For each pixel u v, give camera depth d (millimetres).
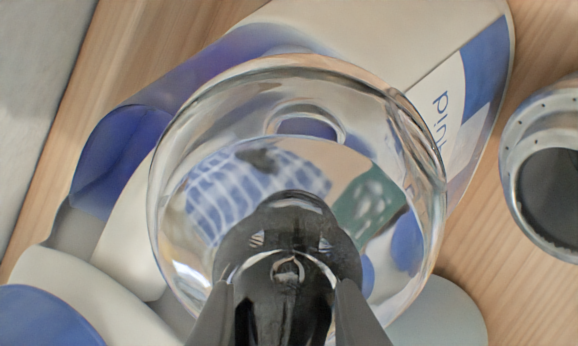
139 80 649
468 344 642
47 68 621
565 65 598
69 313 467
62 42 617
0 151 636
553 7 590
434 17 562
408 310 633
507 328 666
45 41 603
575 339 649
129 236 483
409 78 541
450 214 640
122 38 613
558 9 589
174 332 491
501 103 609
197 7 649
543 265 642
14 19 569
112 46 617
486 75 582
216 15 678
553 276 642
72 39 623
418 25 556
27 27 583
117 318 475
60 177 665
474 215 650
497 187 638
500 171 598
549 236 585
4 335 455
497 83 593
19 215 700
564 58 596
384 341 238
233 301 254
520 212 582
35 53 603
